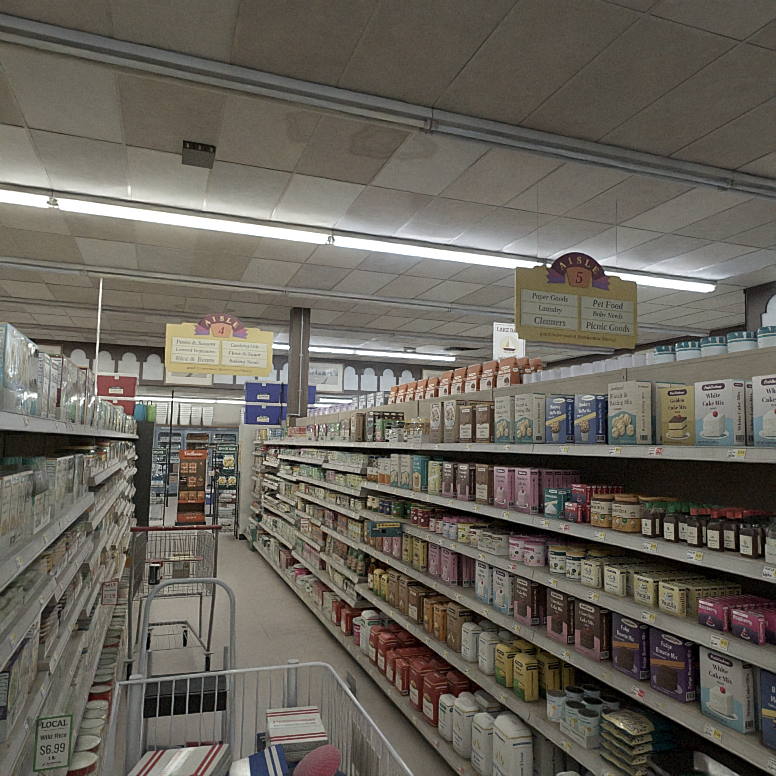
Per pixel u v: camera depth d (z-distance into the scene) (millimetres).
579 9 3083
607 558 2442
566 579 2475
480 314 9644
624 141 4380
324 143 4491
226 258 7365
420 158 4691
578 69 3564
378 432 4695
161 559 4487
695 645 1969
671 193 5248
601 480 3001
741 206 5503
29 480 1741
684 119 4076
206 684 2820
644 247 6654
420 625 3798
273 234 6111
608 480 2955
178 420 18946
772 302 7901
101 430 3549
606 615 2311
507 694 2777
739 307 9328
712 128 4190
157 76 3532
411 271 7743
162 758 1064
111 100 4000
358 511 5049
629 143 4407
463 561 3454
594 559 2412
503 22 3174
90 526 3276
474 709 3048
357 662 4710
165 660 4727
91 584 3775
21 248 7172
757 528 1772
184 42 3400
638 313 9869
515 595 2827
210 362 7355
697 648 1961
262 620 5819
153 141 4526
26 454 3720
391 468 4389
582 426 2438
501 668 2873
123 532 6684
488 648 3008
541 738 2695
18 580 1799
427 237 6462
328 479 5977
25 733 1726
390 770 3204
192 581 2897
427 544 3910
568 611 2478
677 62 3486
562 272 5124
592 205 5533
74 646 2983
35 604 1792
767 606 1885
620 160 4519
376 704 4002
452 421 3518
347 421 5480
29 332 12907
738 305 9203
